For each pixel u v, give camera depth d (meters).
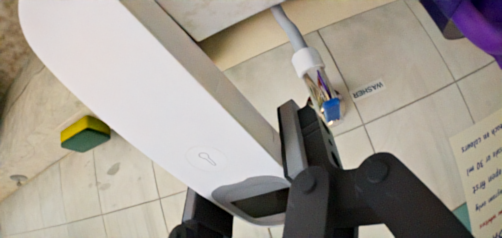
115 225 0.398
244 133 0.070
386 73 0.305
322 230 0.054
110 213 0.408
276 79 0.358
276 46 0.378
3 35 0.357
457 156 0.244
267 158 0.077
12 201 0.608
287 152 0.081
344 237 0.067
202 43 0.429
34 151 0.426
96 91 0.064
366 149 0.294
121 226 0.393
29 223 0.530
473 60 0.256
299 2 0.384
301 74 0.286
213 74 0.066
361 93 0.310
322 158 0.074
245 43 0.399
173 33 0.057
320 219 0.056
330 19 0.359
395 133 0.284
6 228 0.616
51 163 0.513
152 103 0.065
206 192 0.096
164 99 0.064
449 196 0.237
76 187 0.460
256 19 0.403
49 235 0.475
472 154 0.235
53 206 0.485
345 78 0.324
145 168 0.400
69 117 0.372
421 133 0.271
